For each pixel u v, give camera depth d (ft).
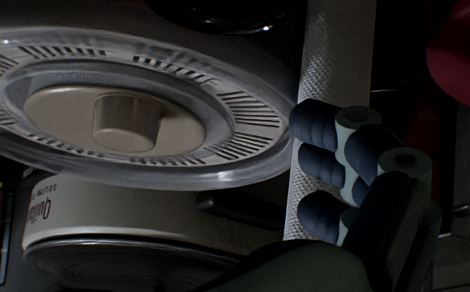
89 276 2.905
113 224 2.566
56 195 2.699
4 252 3.571
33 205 2.810
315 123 0.821
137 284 2.922
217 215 2.586
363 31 1.842
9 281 3.517
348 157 0.796
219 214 2.572
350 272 0.631
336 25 1.827
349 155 0.794
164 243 2.600
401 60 2.412
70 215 2.633
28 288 3.481
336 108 0.827
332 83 1.784
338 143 0.814
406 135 2.339
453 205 2.271
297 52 2.666
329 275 0.621
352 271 0.632
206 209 2.543
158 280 2.835
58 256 2.746
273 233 2.704
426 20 2.416
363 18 1.850
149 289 2.971
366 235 0.675
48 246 2.674
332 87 1.782
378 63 2.429
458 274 2.756
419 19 2.415
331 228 0.873
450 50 1.862
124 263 2.690
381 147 0.769
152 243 2.546
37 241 2.760
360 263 0.640
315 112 0.826
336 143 0.816
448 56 1.885
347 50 1.812
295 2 1.404
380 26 2.473
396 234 0.681
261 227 2.642
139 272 2.769
